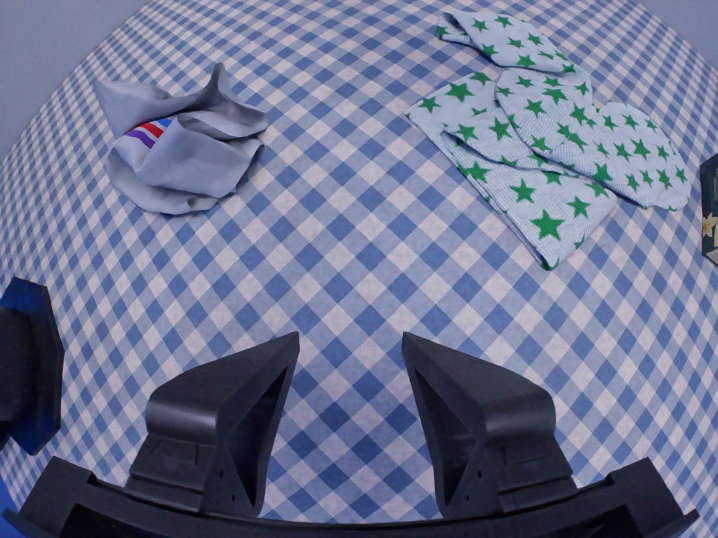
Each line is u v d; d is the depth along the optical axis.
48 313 0.252
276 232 0.247
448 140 0.242
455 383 0.084
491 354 0.208
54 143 0.329
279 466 0.206
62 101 0.356
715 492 0.136
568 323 0.205
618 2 0.282
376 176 0.248
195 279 0.246
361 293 0.228
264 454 0.096
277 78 0.287
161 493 0.051
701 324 0.184
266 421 0.104
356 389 0.213
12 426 0.227
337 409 0.212
